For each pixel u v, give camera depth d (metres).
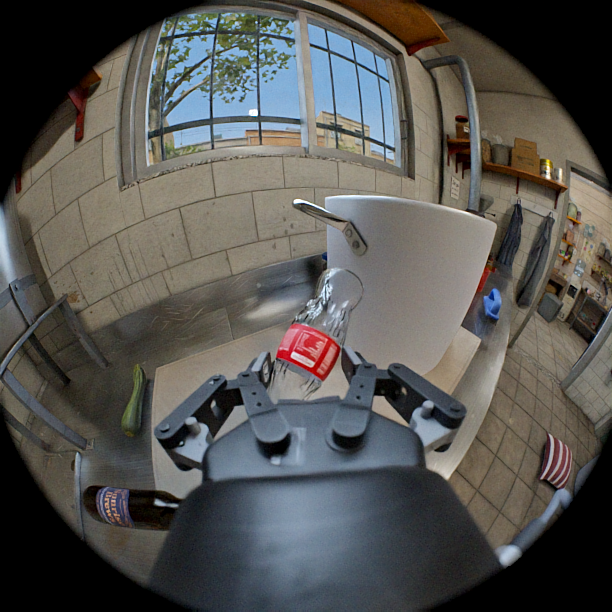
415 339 0.209
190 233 0.364
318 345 0.127
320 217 0.185
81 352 0.244
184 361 0.322
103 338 0.296
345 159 0.497
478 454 0.523
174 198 0.295
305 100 0.312
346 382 0.279
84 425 0.115
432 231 0.132
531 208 0.556
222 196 0.361
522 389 0.716
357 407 0.057
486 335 0.320
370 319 0.227
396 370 0.092
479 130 0.299
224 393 0.090
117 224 0.232
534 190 0.445
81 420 0.119
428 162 0.630
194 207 0.336
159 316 0.396
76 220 0.138
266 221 0.457
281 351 0.133
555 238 0.425
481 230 0.116
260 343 0.370
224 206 0.377
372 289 0.204
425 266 0.155
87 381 0.211
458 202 1.007
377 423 0.056
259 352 0.348
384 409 0.229
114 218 0.219
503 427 0.574
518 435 0.451
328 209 0.222
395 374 0.089
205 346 0.364
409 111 0.425
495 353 0.266
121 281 0.298
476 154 0.401
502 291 0.510
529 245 0.724
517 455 0.343
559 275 1.045
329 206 0.214
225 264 0.458
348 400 0.065
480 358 0.268
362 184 0.538
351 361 0.114
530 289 0.779
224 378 0.094
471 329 0.348
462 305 0.176
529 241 0.711
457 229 0.121
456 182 0.855
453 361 0.279
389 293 0.192
